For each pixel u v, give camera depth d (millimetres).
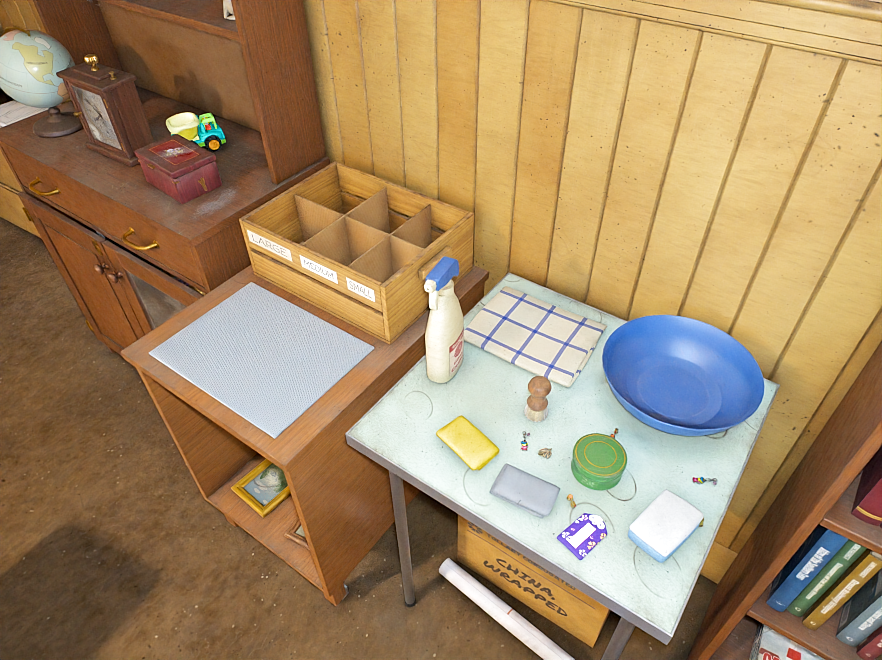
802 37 840
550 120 1149
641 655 1512
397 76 1304
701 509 976
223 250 1414
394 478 1190
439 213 1368
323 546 1307
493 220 1378
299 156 1491
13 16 2152
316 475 1164
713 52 922
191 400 1150
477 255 1472
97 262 1734
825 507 890
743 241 1064
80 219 1671
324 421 1111
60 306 2474
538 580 1482
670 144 1043
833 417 1108
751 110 937
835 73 847
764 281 1083
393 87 1326
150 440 1995
